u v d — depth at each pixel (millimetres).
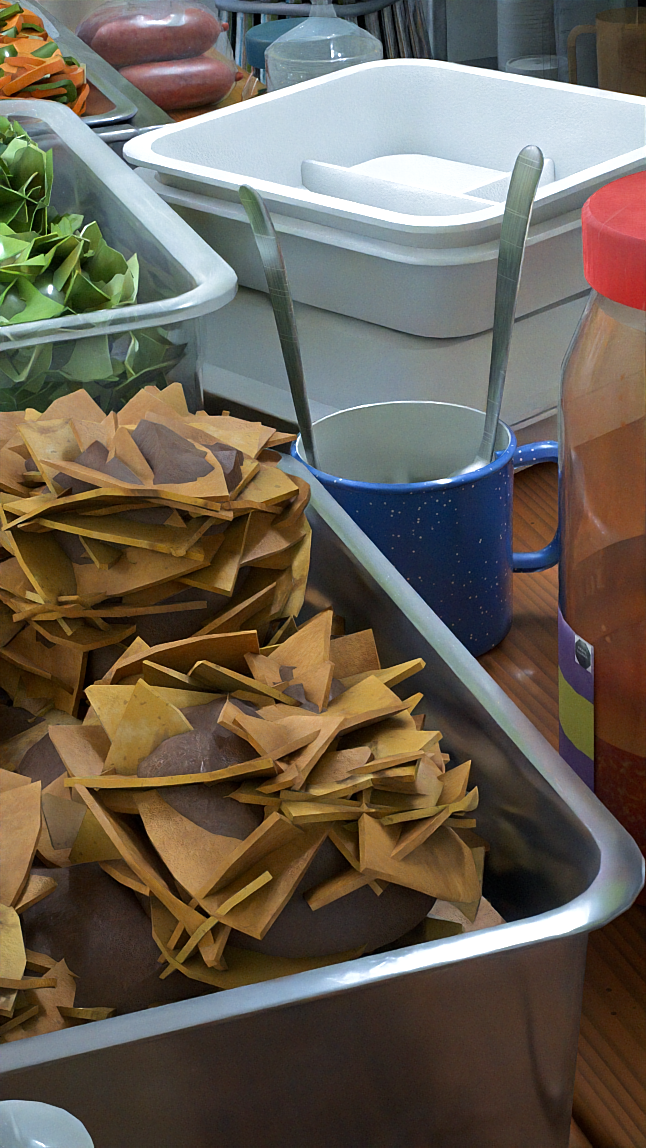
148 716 598
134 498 670
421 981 555
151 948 582
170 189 1043
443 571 861
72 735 621
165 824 577
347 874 568
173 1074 543
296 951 573
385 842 569
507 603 893
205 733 590
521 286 984
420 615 701
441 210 1064
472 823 589
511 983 565
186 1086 546
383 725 600
